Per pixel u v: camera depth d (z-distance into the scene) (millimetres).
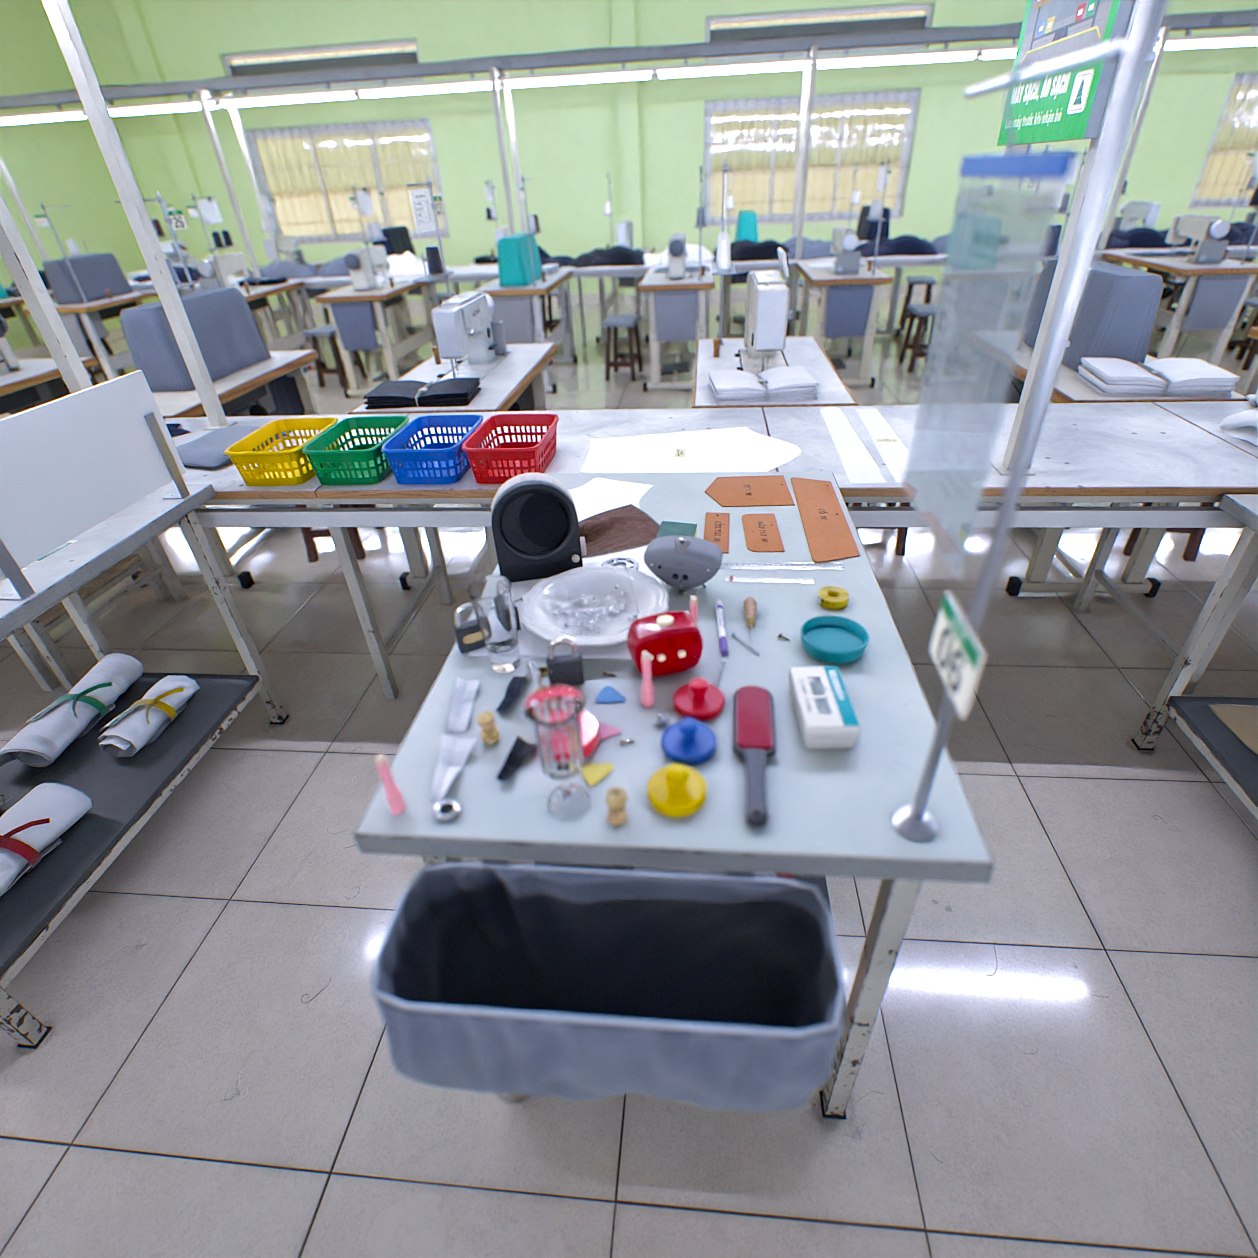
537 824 755
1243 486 1542
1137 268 5956
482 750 857
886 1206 1079
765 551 1264
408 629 2550
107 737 1723
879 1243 1042
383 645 2115
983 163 570
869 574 1181
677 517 1408
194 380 2180
